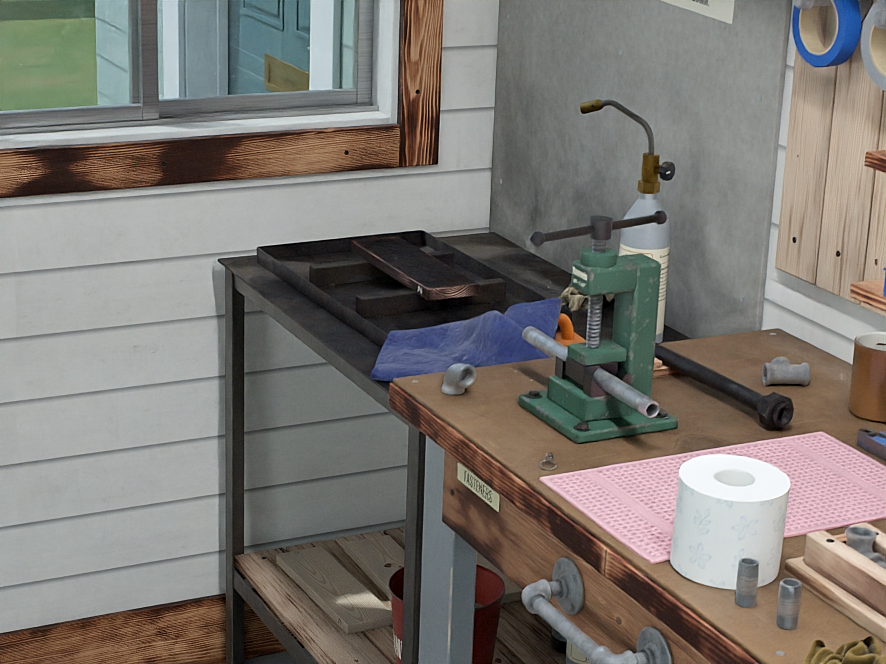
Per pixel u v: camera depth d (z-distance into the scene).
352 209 3.325
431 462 2.417
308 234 3.301
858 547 1.843
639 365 2.277
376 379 2.627
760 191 2.661
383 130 3.284
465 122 3.374
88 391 3.203
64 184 3.053
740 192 2.706
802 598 1.837
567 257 3.186
